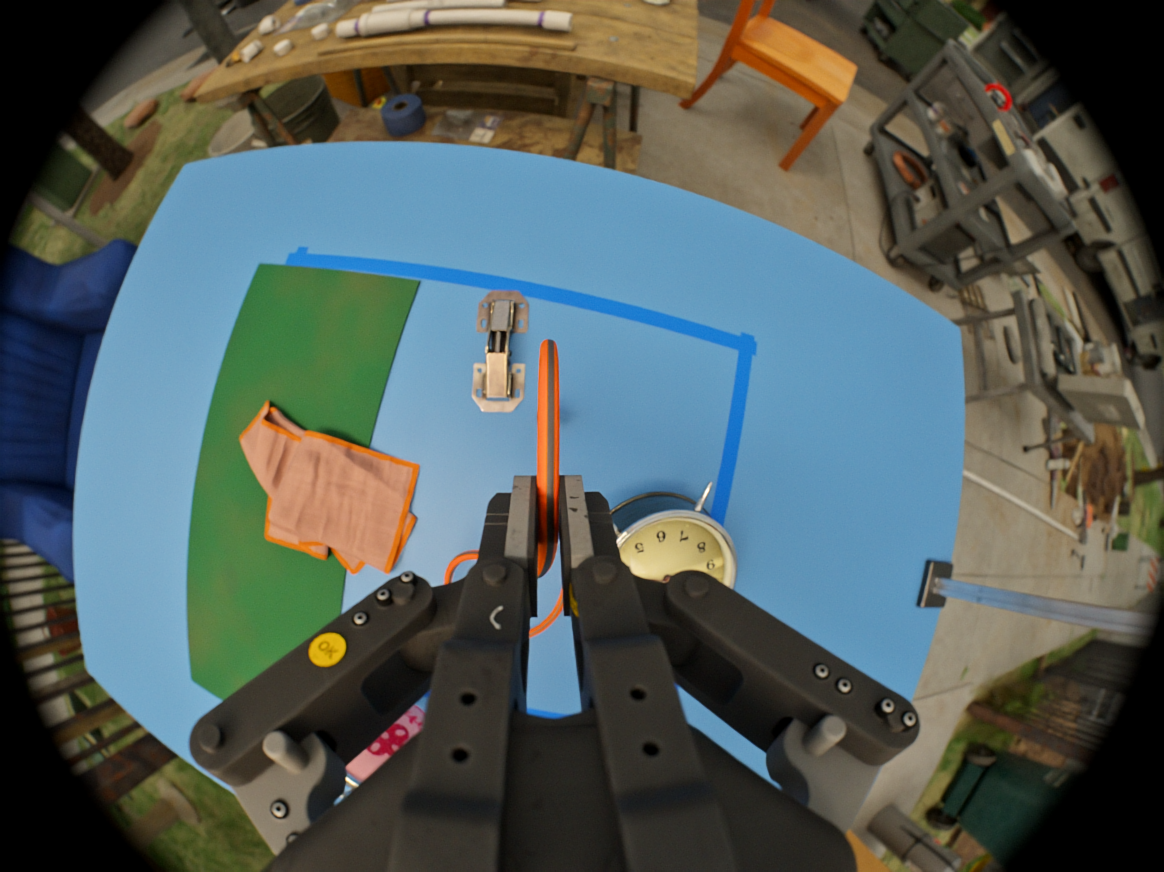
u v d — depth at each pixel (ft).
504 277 1.126
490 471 1.071
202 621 0.910
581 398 1.112
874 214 4.393
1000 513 4.176
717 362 1.160
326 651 0.181
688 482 1.116
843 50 5.231
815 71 2.827
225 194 1.066
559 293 1.136
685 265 1.184
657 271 1.173
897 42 4.441
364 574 1.008
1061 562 4.406
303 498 0.904
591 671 0.182
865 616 1.132
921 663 1.140
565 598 0.301
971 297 4.439
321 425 1.027
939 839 3.544
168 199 1.032
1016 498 4.178
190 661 0.879
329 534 0.933
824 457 1.167
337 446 0.968
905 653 1.136
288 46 1.178
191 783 2.636
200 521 0.949
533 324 1.120
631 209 1.189
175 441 0.969
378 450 1.047
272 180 1.090
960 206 2.670
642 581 0.274
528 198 1.161
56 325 1.397
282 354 1.033
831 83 2.814
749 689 0.200
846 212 4.316
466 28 1.300
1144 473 5.130
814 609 1.116
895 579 1.157
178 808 2.251
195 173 1.058
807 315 1.213
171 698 0.844
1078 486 4.790
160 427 0.964
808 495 1.149
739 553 1.110
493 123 2.966
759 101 4.430
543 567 0.416
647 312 1.154
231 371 1.008
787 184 4.244
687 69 1.368
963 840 3.533
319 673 0.168
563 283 1.141
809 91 2.962
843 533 1.150
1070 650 4.324
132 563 0.890
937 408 1.248
